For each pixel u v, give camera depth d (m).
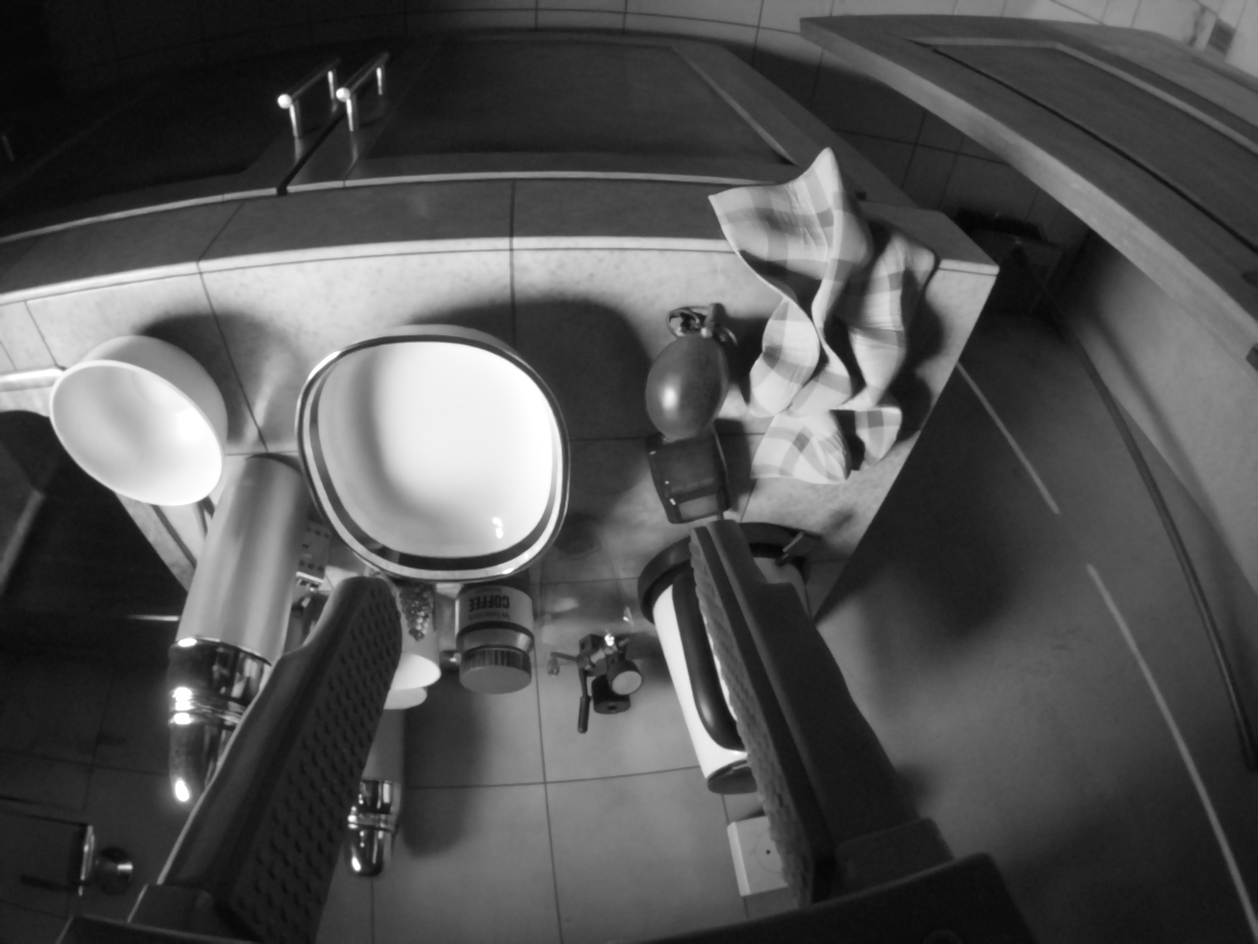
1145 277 1.265
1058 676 0.835
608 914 0.583
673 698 0.778
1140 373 1.319
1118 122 0.582
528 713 0.744
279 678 0.109
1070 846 0.643
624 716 0.755
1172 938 0.528
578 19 0.974
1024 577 0.969
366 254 0.356
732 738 0.463
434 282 0.380
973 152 1.252
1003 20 0.969
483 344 0.348
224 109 0.593
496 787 0.673
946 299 0.447
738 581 0.123
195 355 0.380
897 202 0.524
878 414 0.491
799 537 0.578
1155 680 0.828
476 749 0.703
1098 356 1.463
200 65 0.780
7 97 0.761
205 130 0.537
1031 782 0.714
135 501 0.466
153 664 0.693
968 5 0.991
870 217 0.423
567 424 0.488
